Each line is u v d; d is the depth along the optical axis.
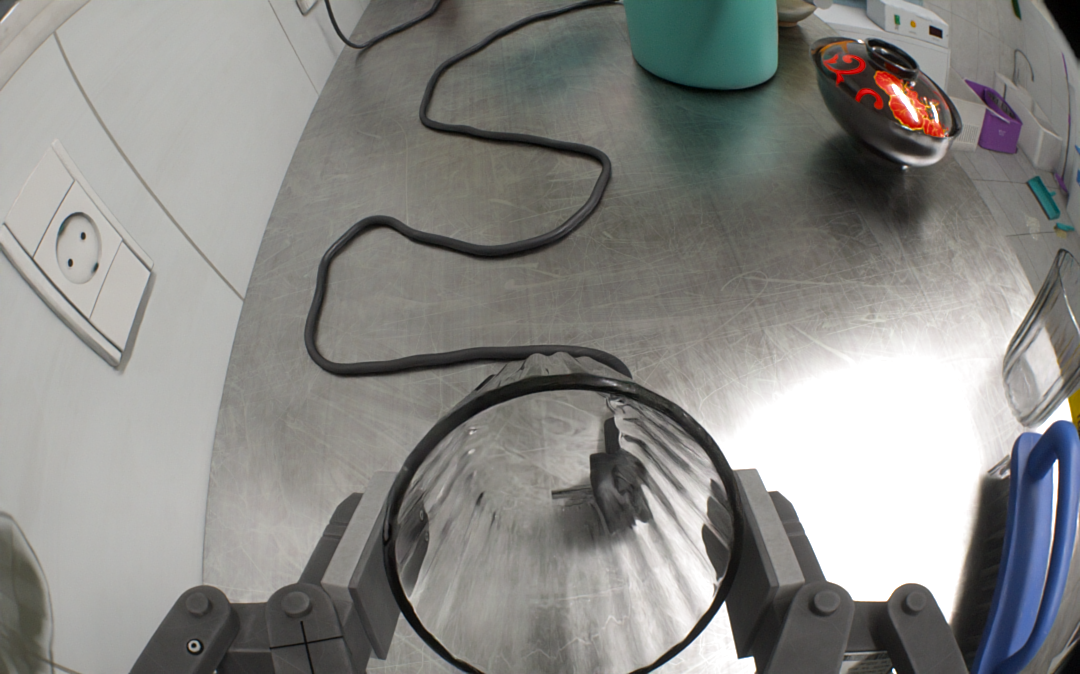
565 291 0.296
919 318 0.231
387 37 0.570
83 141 0.187
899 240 0.259
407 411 0.280
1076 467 0.082
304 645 0.063
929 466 0.192
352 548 0.086
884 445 0.206
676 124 0.351
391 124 0.435
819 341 0.243
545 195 0.339
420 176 0.381
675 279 0.283
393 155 0.406
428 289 0.320
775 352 0.247
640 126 0.357
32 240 0.147
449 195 0.361
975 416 0.192
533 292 0.300
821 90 0.279
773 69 0.352
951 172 0.274
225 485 0.283
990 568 0.138
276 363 0.321
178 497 0.256
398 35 0.564
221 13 0.318
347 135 0.446
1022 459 0.139
